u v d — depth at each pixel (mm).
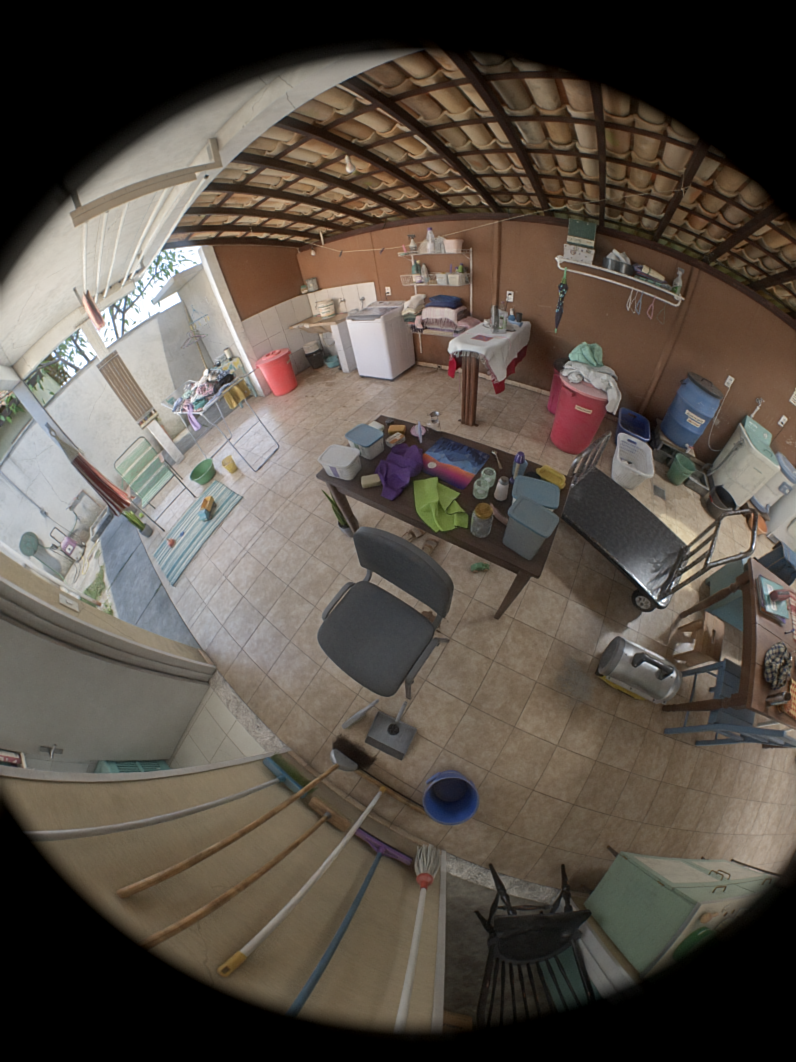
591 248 1232
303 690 1463
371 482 1193
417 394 3061
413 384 3218
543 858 794
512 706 1337
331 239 2237
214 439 3170
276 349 3334
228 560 2020
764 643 596
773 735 333
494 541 1021
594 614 1556
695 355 1445
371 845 718
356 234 2105
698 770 827
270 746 1260
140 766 854
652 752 1011
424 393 3062
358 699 1428
